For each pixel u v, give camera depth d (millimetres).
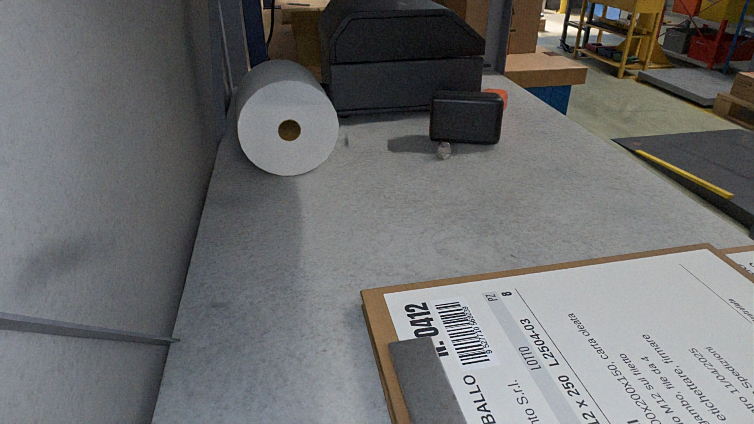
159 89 422
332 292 397
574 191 544
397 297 368
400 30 698
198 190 546
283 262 433
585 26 4975
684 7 4530
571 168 595
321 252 446
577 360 314
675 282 384
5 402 170
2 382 170
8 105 191
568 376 303
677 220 489
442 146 613
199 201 545
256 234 473
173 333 358
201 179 569
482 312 354
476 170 592
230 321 369
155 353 341
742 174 2511
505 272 397
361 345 347
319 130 564
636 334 334
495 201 526
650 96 3848
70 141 244
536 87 1128
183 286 438
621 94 3894
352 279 412
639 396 289
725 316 350
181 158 480
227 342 350
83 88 265
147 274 342
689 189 2474
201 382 319
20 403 179
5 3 195
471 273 417
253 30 934
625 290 376
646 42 4626
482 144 662
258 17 924
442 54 727
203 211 513
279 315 374
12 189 189
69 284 228
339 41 690
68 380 217
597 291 375
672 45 4789
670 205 515
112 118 304
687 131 3187
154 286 355
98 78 287
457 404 277
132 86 350
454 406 276
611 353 319
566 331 337
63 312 219
